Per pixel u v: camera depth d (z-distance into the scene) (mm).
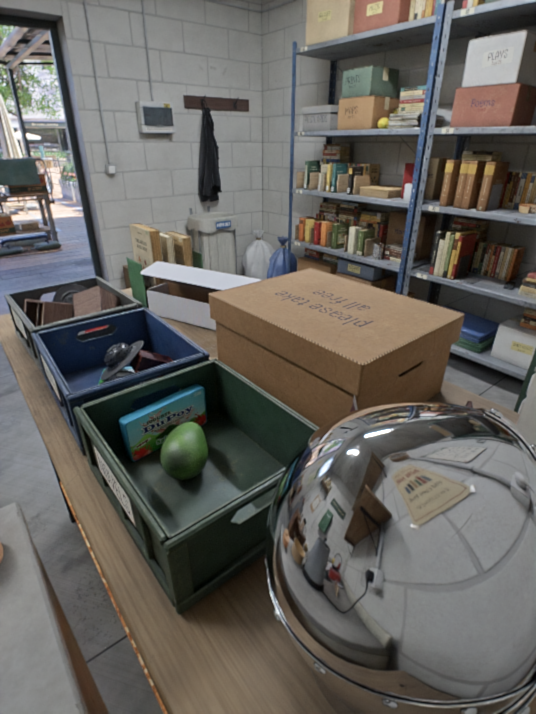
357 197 2835
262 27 3632
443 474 236
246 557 481
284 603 272
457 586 217
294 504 265
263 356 787
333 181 2998
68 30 2793
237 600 456
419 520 224
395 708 242
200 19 3297
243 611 445
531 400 507
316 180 3211
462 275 2533
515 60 1941
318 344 647
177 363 706
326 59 3073
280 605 281
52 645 375
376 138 3075
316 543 243
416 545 220
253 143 4032
